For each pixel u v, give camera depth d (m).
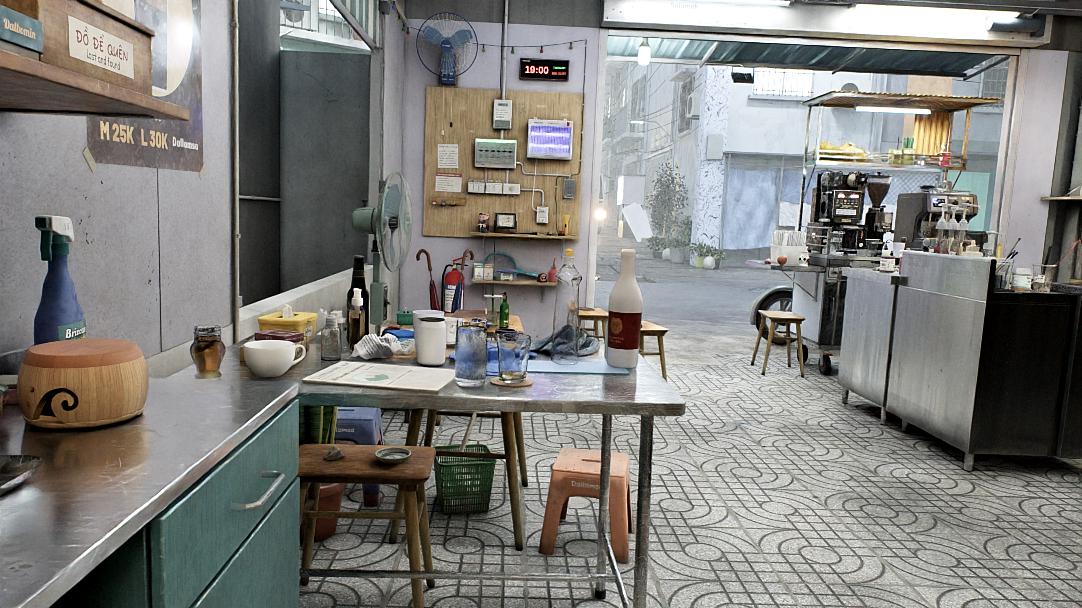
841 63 6.848
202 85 1.945
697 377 5.258
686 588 2.250
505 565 2.349
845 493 3.103
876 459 3.573
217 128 2.055
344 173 5.541
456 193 5.515
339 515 2.004
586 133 5.499
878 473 3.372
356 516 2.006
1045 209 5.657
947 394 3.562
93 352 0.983
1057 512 2.989
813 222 5.792
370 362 1.753
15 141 1.223
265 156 5.182
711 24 5.220
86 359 0.964
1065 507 3.047
